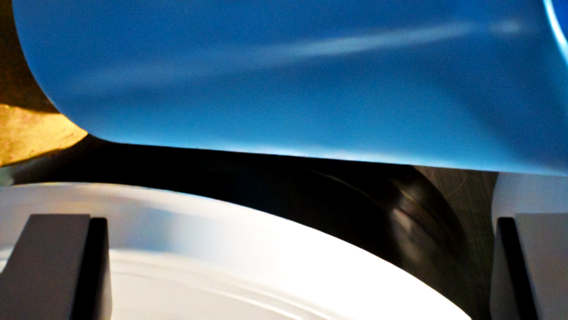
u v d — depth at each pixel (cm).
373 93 23.5
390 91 23.3
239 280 29.7
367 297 30.3
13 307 17.3
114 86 26.0
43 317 17.1
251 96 24.8
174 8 24.4
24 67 28.4
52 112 29.0
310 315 30.2
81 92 26.5
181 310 31.1
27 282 17.7
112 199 30.4
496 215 30.4
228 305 30.6
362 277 30.4
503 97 22.5
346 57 23.1
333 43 23.0
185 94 25.4
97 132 27.6
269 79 24.2
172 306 31.1
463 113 23.2
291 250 30.1
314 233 30.1
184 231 29.9
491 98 22.6
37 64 26.6
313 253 30.2
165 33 24.7
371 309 30.2
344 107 24.1
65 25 25.8
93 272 18.1
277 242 30.1
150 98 25.9
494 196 30.6
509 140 23.4
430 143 24.2
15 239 30.6
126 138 27.6
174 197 30.1
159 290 30.7
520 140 23.3
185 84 25.2
